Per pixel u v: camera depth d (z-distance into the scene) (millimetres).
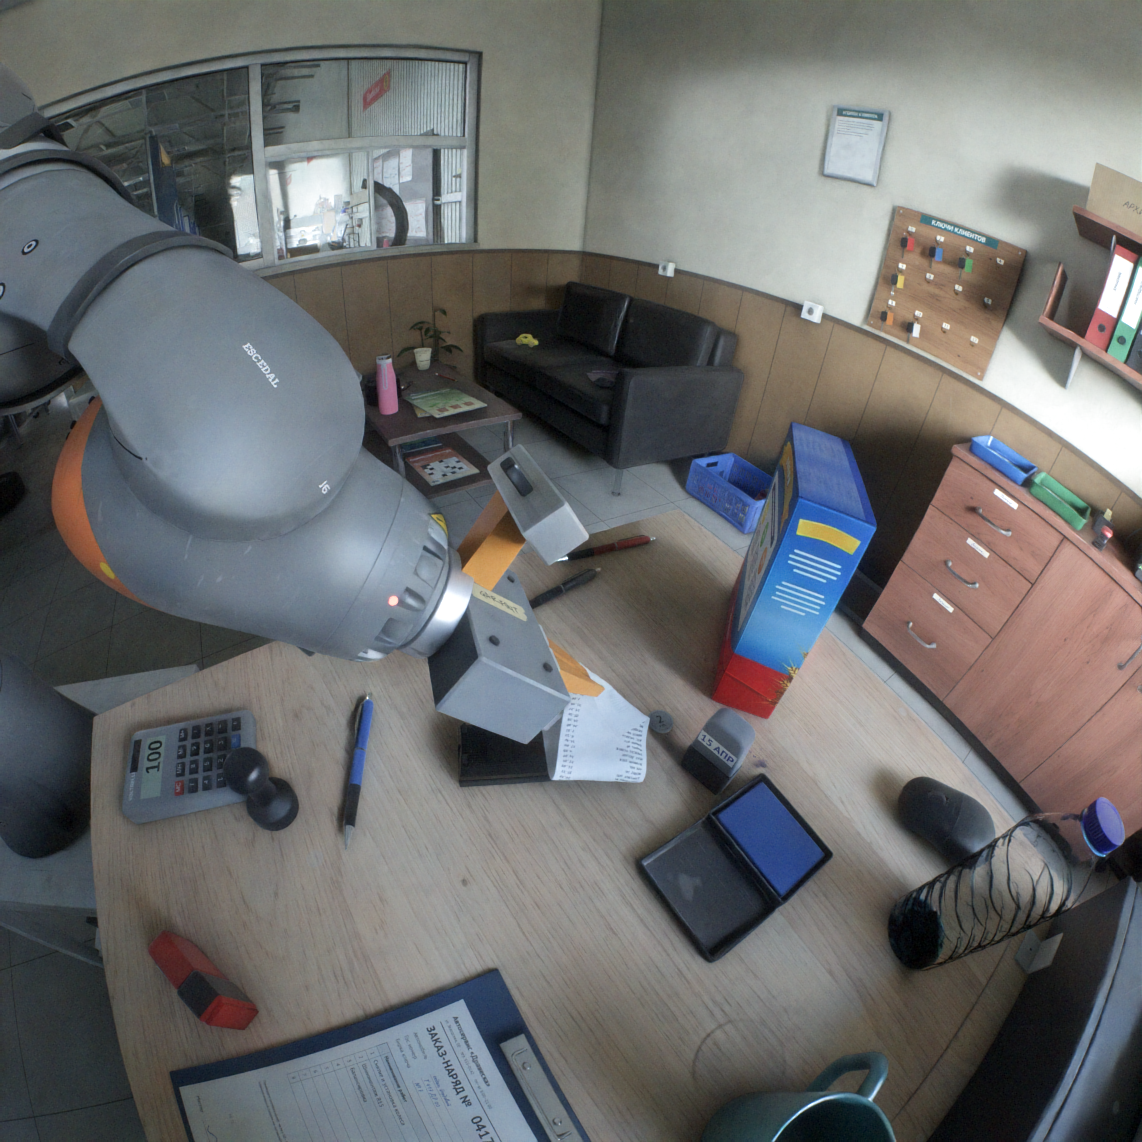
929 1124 185
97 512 137
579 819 359
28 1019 597
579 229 2397
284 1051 227
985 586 1109
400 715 413
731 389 1994
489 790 372
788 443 379
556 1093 227
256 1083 207
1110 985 151
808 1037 246
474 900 314
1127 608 717
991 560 1068
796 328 1681
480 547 257
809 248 1433
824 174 1177
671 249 1999
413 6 1048
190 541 148
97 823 309
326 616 212
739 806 354
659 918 309
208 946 266
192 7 606
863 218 1179
